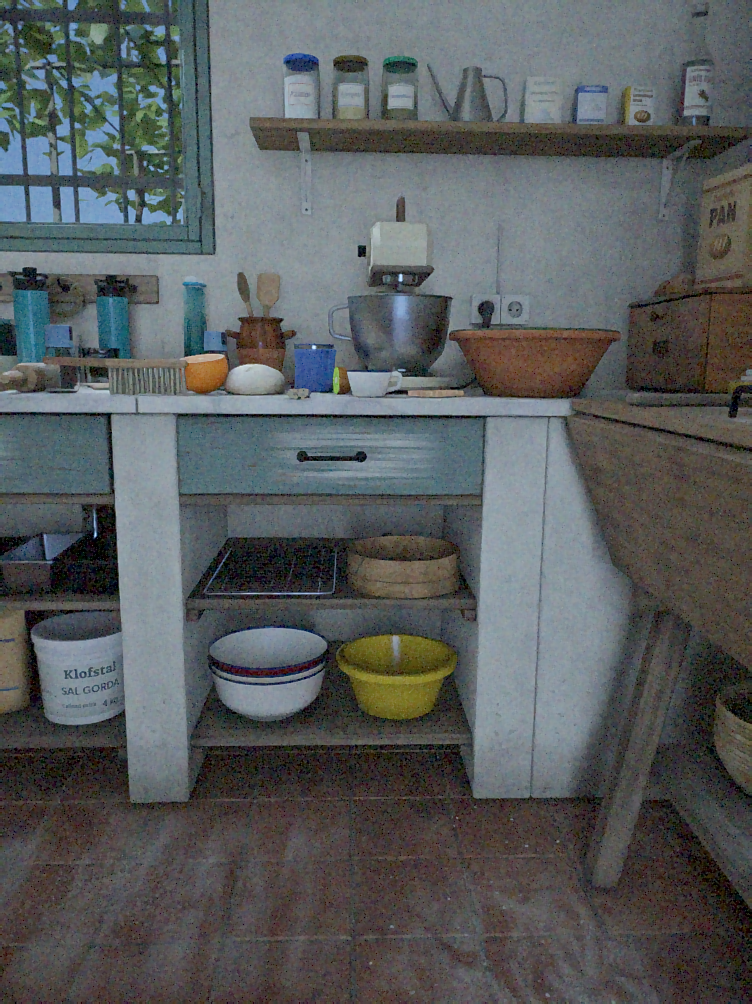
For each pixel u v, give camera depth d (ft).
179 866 4.620
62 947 3.992
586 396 5.299
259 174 6.486
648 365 6.321
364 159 6.497
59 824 5.027
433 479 4.916
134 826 5.013
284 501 4.955
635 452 3.575
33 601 5.095
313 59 5.948
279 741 5.328
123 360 4.788
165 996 3.679
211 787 5.477
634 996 3.718
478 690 5.215
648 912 4.274
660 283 6.764
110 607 5.121
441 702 5.868
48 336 4.882
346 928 4.130
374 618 7.188
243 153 6.453
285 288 6.653
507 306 6.595
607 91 6.138
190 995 3.686
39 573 5.152
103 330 6.141
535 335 4.729
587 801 5.349
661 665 4.234
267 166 6.477
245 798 5.343
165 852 4.752
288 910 4.261
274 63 6.341
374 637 6.108
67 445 4.795
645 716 4.283
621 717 5.281
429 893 4.406
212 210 6.527
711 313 5.337
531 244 6.668
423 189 6.557
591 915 4.247
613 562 4.491
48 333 4.878
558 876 4.565
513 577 5.081
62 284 6.515
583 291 6.751
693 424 3.006
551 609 5.129
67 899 4.333
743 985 3.781
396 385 4.942
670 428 3.220
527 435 4.922
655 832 5.004
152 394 4.948
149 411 4.682
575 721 5.274
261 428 4.820
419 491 4.926
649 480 3.496
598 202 6.629
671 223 6.680
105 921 4.173
